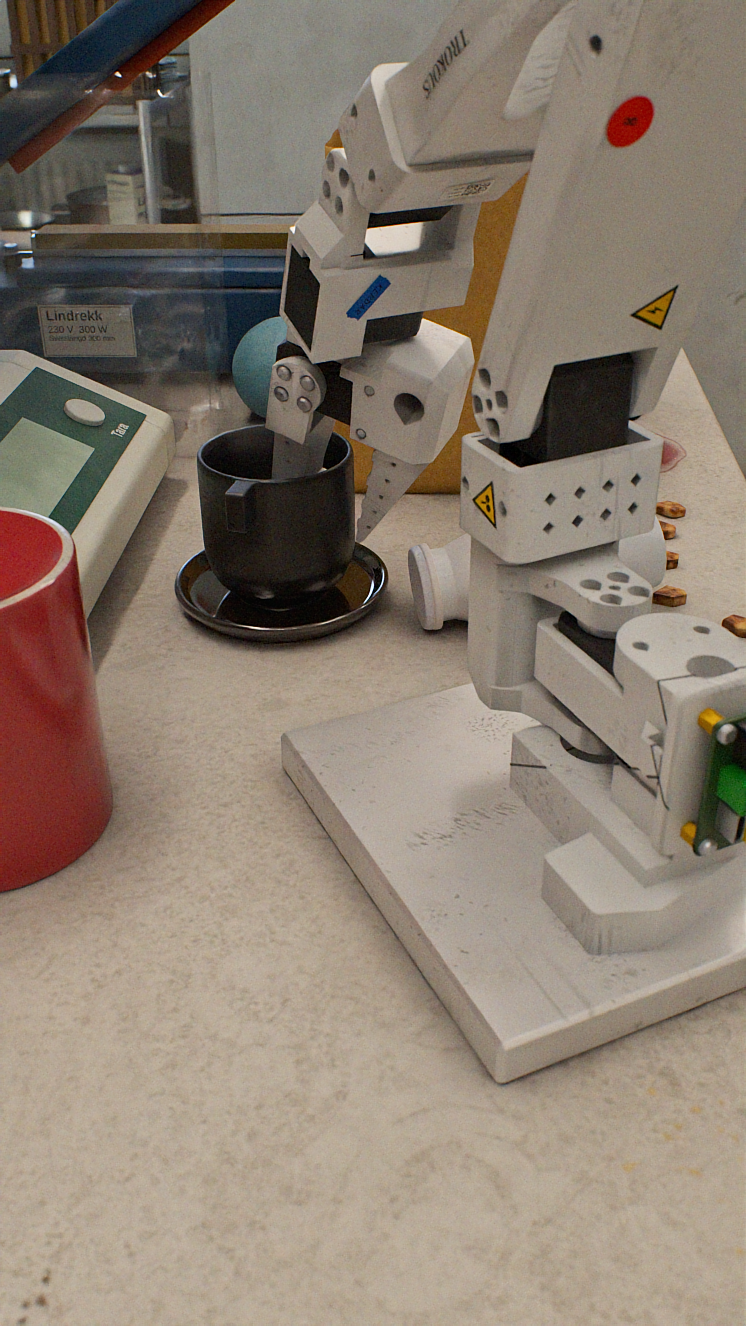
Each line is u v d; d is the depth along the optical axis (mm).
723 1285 274
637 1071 326
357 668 499
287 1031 339
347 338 433
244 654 509
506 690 396
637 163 286
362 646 514
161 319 770
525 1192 295
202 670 499
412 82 347
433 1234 286
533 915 354
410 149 358
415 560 507
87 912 380
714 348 2277
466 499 372
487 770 413
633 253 310
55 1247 283
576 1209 291
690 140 288
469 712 443
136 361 785
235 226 781
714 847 322
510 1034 317
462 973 335
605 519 366
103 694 485
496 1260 280
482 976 334
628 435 375
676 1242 283
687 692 306
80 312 770
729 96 282
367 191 379
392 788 406
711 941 344
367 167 375
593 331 326
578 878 345
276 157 2207
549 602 387
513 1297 272
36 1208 292
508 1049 315
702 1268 277
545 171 297
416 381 442
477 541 381
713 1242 283
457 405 468
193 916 378
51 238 775
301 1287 275
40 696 364
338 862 399
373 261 416
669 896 338
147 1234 286
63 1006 347
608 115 272
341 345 434
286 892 387
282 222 2267
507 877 368
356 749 424
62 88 719
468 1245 283
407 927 357
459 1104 318
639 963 338
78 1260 281
